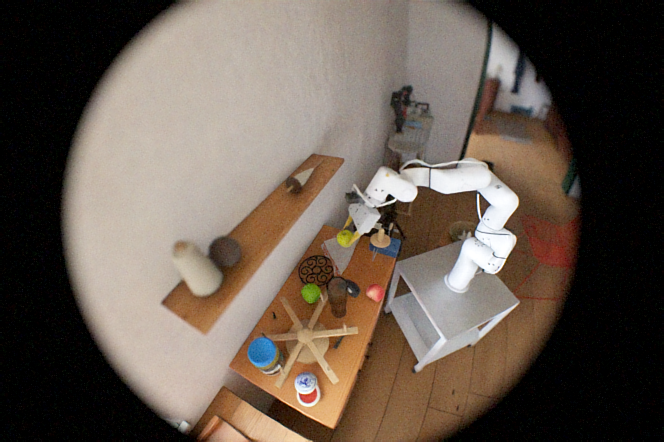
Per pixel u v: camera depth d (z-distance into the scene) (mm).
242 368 797
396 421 1167
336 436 1140
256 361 675
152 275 479
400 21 1916
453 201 2595
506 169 3013
